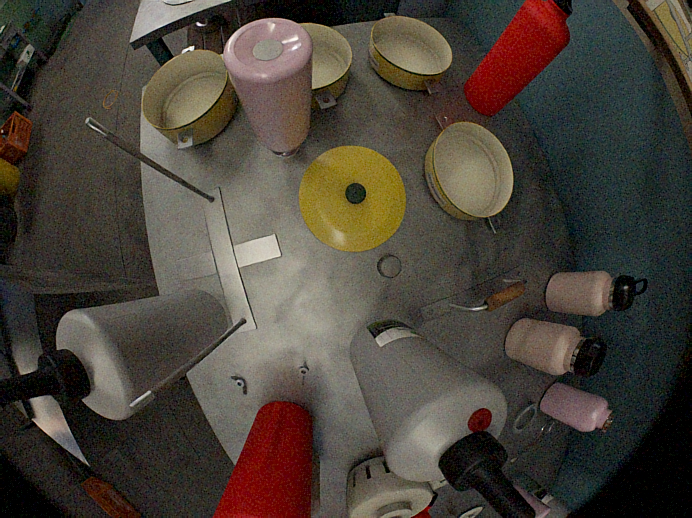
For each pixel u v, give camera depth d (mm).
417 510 123
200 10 442
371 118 365
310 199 321
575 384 228
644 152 141
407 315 295
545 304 288
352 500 150
